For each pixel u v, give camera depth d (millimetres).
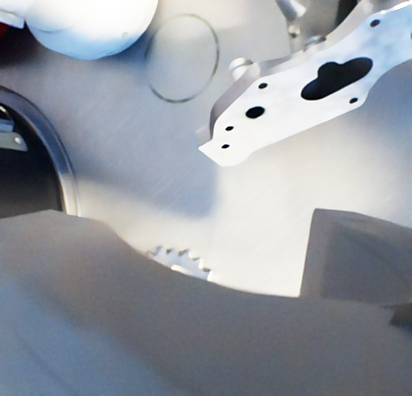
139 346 98
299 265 359
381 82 341
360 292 161
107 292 112
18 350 120
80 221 156
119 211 423
